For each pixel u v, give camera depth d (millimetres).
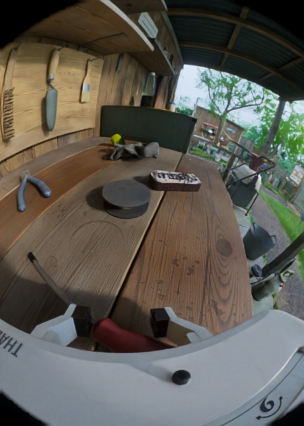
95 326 64
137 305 100
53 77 140
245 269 147
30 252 98
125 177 254
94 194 197
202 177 343
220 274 137
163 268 132
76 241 131
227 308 107
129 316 91
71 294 91
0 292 55
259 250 1114
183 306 106
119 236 150
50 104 196
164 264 136
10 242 97
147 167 312
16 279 75
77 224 148
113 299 99
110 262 125
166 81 859
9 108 90
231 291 122
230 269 144
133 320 89
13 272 78
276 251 1464
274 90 848
